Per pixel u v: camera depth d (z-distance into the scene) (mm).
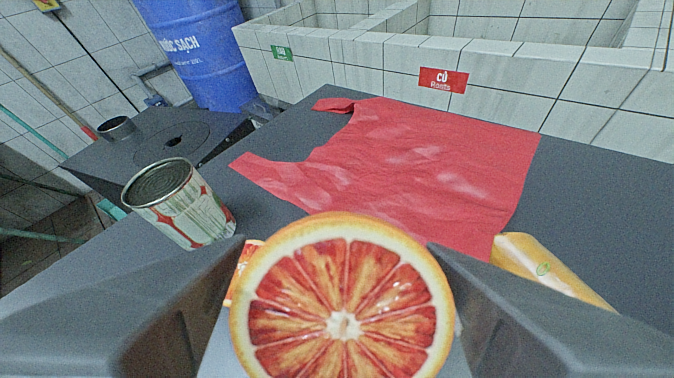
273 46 917
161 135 1058
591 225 261
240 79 1647
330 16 1218
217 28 1420
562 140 349
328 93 567
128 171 906
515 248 214
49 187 1581
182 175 265
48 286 324
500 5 778
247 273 71
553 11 711
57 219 1658
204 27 1382
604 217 264
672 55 374
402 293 72
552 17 720
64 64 1473
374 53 654
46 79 1445
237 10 1512
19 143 1471
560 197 289
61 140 1598
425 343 75
